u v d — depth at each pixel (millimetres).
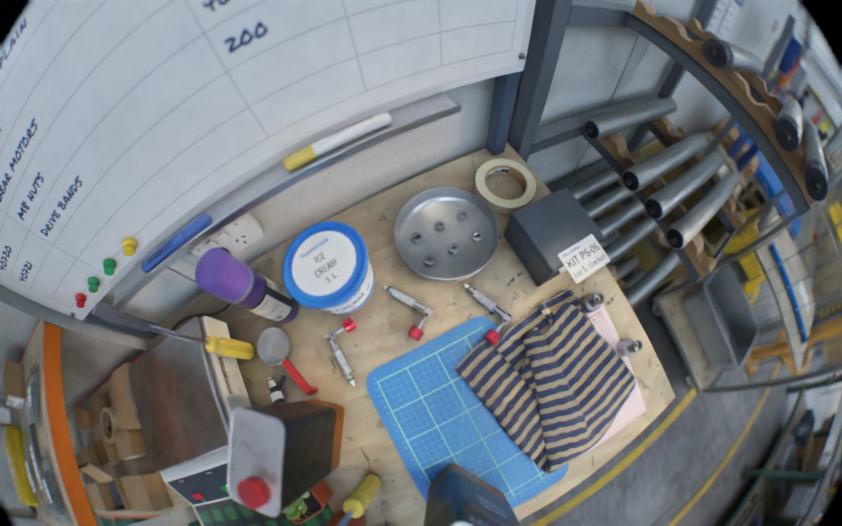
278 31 185
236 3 139
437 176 536
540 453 349
